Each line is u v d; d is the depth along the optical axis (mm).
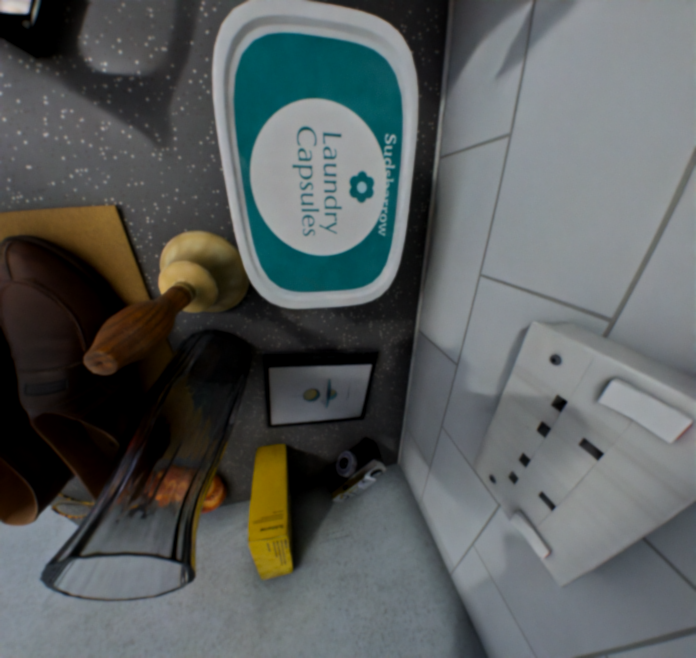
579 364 109
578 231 121
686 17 67
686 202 81
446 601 300
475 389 224
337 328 292
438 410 298
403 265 272
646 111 85
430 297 278
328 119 124
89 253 191
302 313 271
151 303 124
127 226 191
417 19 168
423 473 371
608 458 101
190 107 165
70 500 306
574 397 113
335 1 154
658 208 89
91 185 171
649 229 93
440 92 197
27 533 365
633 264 101
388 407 389
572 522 120
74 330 182
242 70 106
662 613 98
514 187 153
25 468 211
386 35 110
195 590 315
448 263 236
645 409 84
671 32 72
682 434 75
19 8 113
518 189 150
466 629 275
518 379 145
